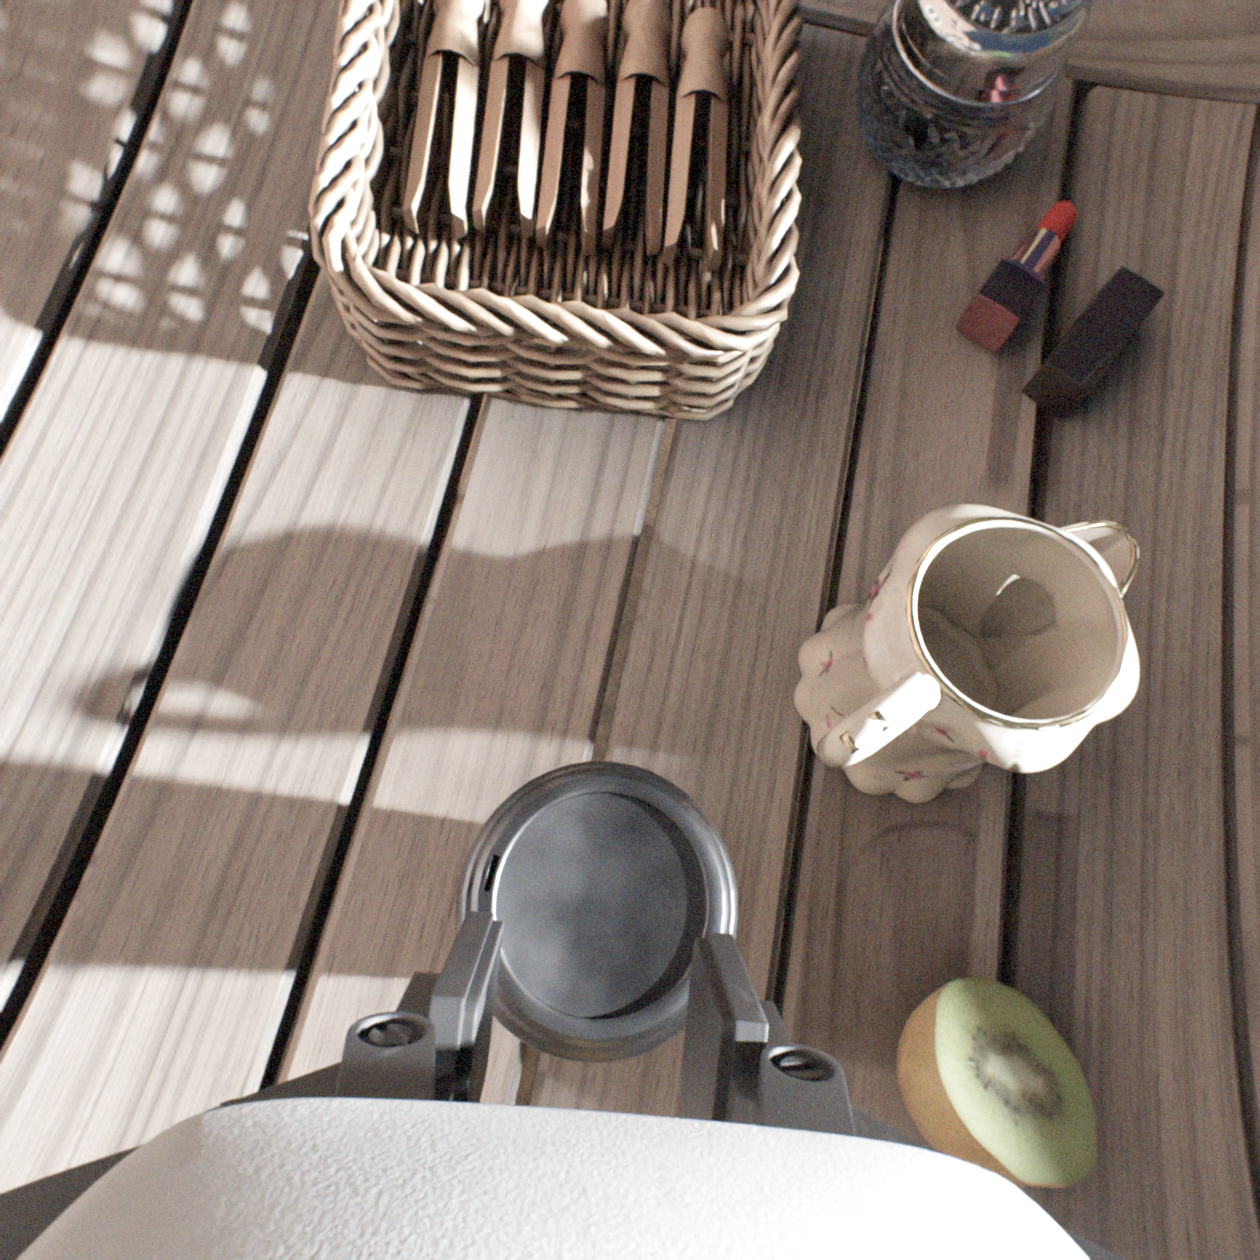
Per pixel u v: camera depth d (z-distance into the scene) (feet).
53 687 1.012
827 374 1.239
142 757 1.001
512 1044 0.953
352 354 1.174
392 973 0.961
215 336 1.157
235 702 1.028
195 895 0.965
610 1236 0.261
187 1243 0.256
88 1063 0.914
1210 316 1.324
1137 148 1.401
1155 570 1.197
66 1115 0.902
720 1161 0.311
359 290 1.015
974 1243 0.290
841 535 1.220
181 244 1.189
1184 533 1.217
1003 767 0.822
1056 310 1.343
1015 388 1.262
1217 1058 1.025
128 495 1.084
